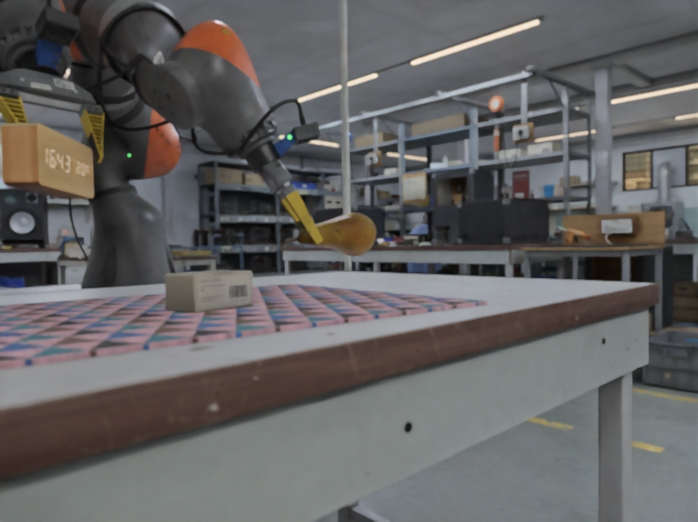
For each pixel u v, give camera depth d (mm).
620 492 869
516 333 576
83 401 280
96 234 1348
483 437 557
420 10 3481
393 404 462
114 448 291
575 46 4188
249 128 835
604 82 4420
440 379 506
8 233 5754
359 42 4018
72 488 288
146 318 540
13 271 6333
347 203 1422
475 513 1664
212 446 345
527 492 1796
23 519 273
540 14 3578
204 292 578
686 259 7418
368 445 442
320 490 407
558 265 4201
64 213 6699
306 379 381
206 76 799
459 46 4081
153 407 306
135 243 1334
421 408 487
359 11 3478
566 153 4213
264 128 848
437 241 4258
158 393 308
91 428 283
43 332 463
